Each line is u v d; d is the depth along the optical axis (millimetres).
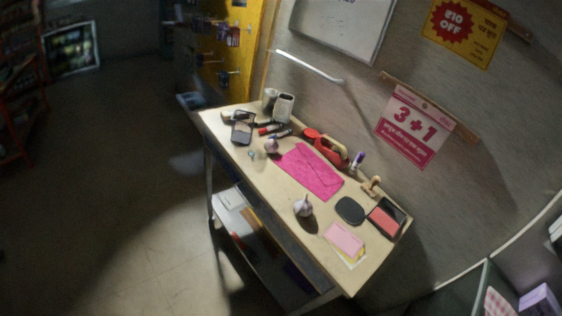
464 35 331
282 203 602
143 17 3016
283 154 759
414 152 550
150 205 1334
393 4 468
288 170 703
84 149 1522
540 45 194
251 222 1181
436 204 575
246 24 1013
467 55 346
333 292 507
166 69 3086
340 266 486
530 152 299
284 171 700
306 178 692
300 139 854
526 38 216
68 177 1268
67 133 1601
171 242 1187
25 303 504
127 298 859
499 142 373
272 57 977
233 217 1183
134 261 1027
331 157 769
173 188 1487
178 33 1979
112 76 2667
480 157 429
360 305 1008
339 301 1115
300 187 661
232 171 769
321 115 864
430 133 495
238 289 1078
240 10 1011
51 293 659
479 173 440
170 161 1674
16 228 779
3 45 1214
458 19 325
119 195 1316
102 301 787
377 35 552
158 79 2767
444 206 553
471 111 420
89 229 1058
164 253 1123
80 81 2431
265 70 1005
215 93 1611
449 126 446
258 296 1070
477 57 327
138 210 1279
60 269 791
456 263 539
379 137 687
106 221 1144
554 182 242
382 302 869
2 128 1055
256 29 966
